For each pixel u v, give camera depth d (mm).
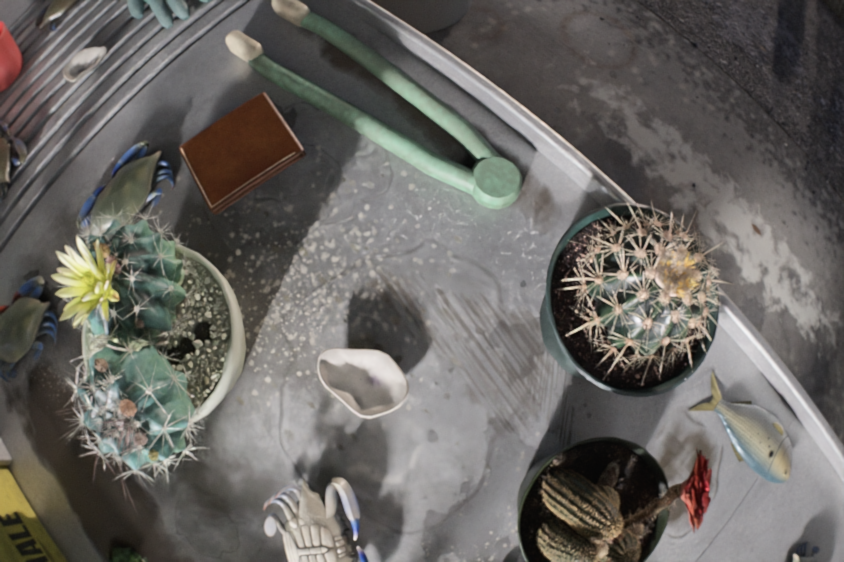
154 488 444
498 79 1525
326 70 550
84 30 601
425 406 463
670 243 327
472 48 1556
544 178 513
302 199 512
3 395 464
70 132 549
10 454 447
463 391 465
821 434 414
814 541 405
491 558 427
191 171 498
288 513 415
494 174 490
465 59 1545
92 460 449
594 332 376
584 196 508
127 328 344
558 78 1526
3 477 419
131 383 311
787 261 1373
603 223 384
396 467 450
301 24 554
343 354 460
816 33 1646
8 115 564
